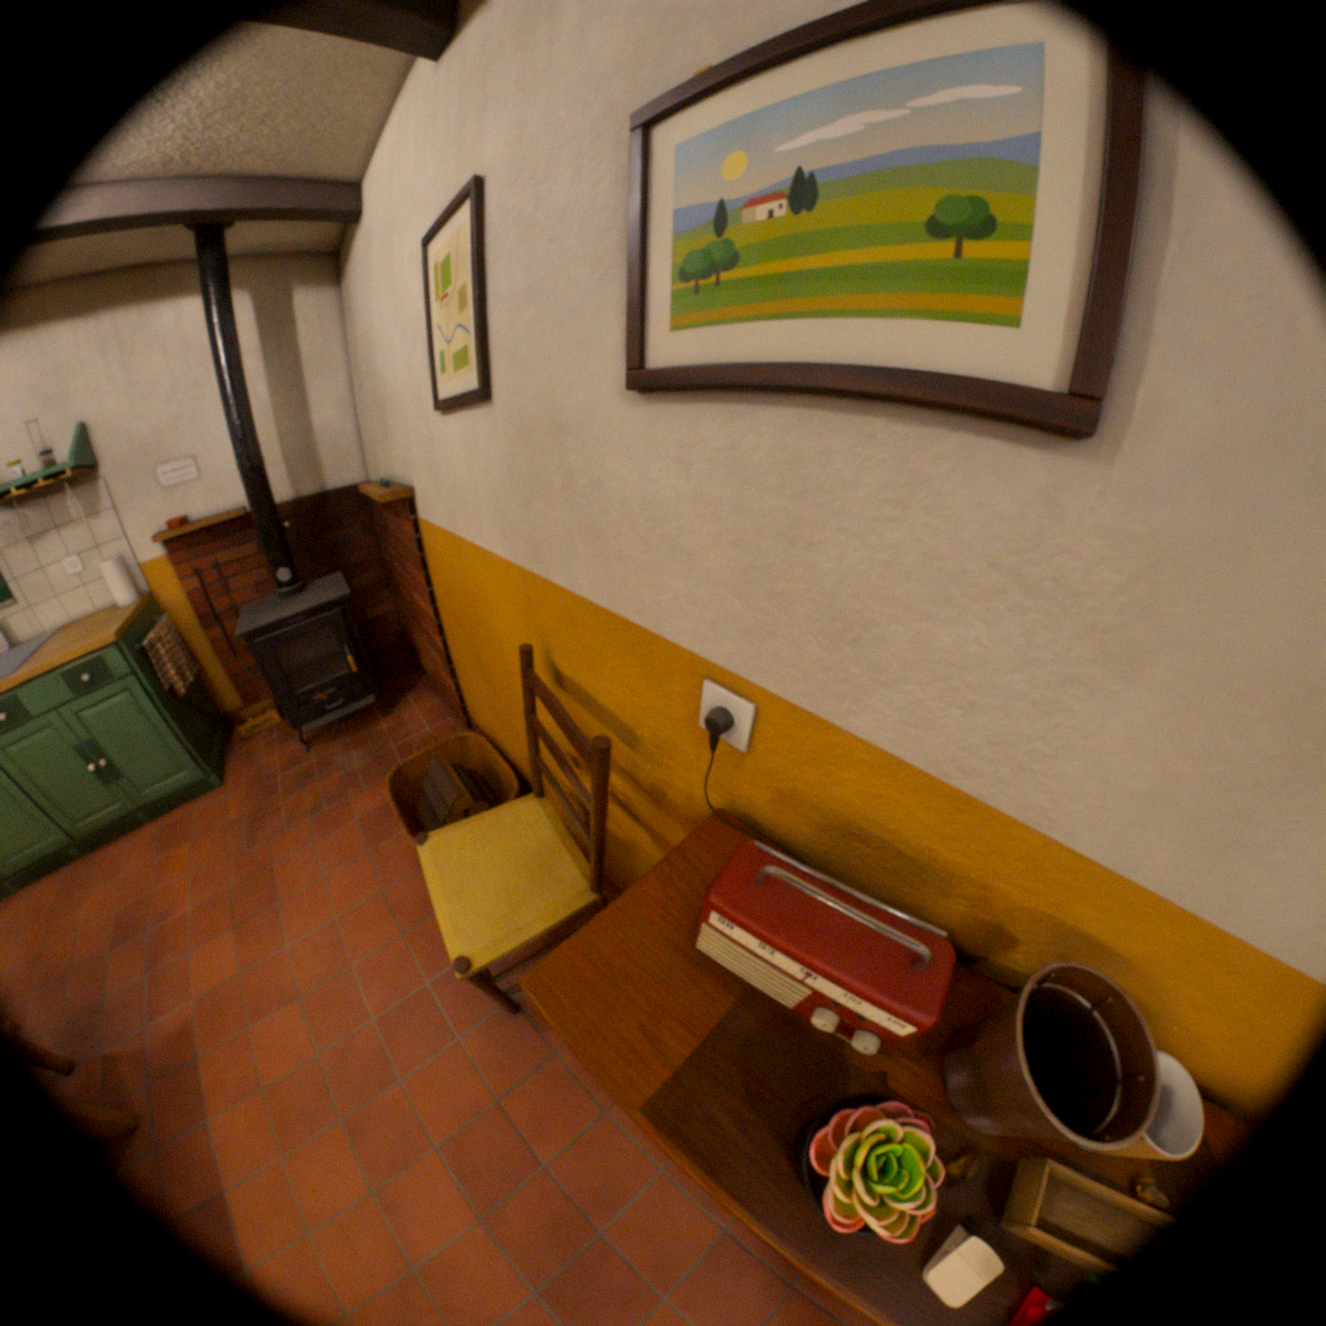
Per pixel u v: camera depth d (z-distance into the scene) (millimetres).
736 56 168
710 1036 334
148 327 813
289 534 1685
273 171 590
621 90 251
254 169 545
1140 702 205
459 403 745
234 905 945
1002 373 199
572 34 230
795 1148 225
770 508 392
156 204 418
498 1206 473
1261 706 136
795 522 378
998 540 254
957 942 396
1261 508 113
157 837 1054
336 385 1572
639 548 553
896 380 246
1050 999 250
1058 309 156
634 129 260
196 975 710
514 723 1313
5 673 572
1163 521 164
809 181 211
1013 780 302
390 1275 294
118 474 957
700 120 227
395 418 1193
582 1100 707
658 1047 325
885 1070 287
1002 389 199
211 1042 578
